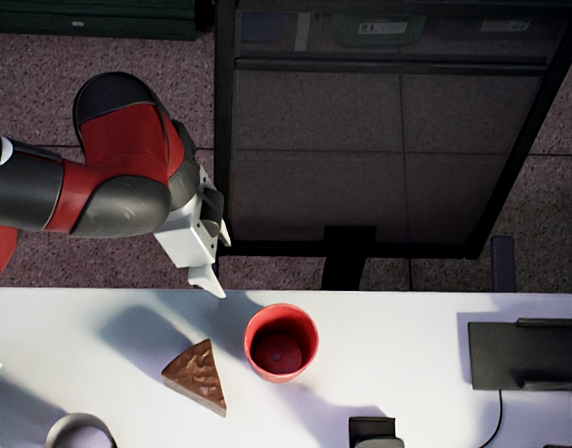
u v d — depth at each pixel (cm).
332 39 150.7
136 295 174.0
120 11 266.2
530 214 266.0
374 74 157.9
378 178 183.4
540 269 261.0
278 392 169.8
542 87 160.3
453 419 169.8
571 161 271.7
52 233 257.4
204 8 281.4
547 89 160.2
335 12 144.4
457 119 168.3
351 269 210.7
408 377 171.8
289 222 196.5
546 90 160.4
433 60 155.2
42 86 270.9
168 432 166.6
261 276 256.5
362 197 189.0
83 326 171.7
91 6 264.2
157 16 268.0
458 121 168.8
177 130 135.4
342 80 159.0
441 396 171.0
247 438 167.0
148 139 121.0
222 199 141.8
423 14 145.0
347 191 187.1
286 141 173.1
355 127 169.8
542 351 172.6
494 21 147.8
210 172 265.2
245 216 194.3
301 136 171.9
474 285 258.7
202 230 138.8
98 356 170.2
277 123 168.6
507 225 264.6
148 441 166.0
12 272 253.4
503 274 193.8
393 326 174.6
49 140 265.8
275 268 257.4
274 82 159.2
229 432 167.1
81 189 112.9
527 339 173.2
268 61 153.8
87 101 124.1
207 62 275.8
